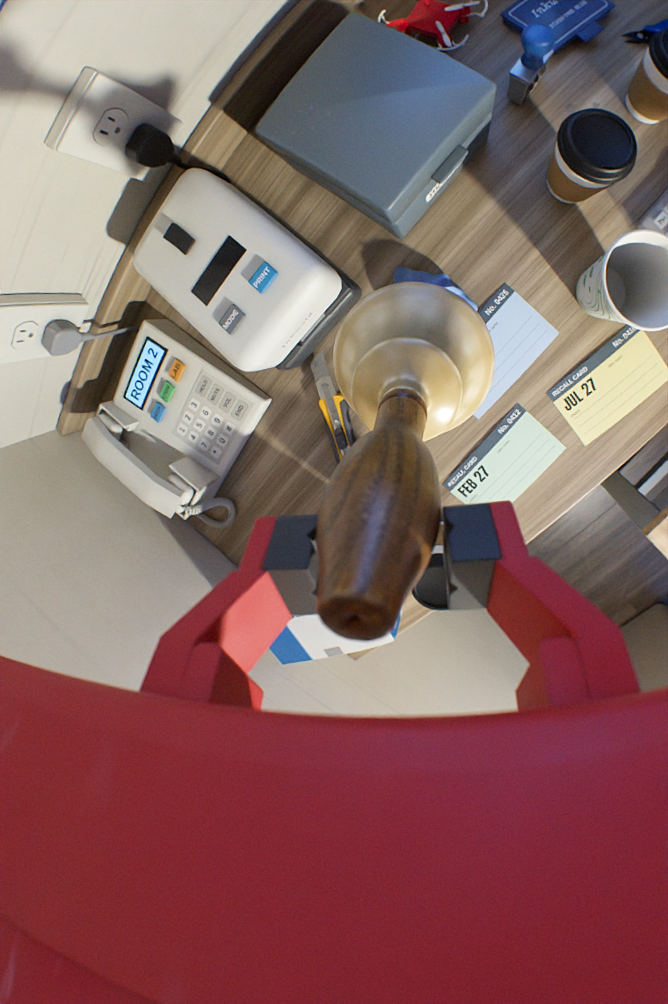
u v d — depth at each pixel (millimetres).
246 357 310
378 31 197
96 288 377
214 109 285
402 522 65
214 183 264
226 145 332
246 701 64
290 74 296
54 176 225
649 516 422
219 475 488
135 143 233
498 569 66
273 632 79
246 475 503
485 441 408
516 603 64
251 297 288
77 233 296
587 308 313
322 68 220
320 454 465
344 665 567
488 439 406
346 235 364
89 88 169
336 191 317
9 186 197
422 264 358
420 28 234
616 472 547
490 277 346
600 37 205
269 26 234
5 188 195
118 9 135
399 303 163
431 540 70
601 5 177
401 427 96
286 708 450
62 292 337
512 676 859
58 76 153
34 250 267
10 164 183
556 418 380
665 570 1129
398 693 592
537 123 271
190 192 264
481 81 200
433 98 215
